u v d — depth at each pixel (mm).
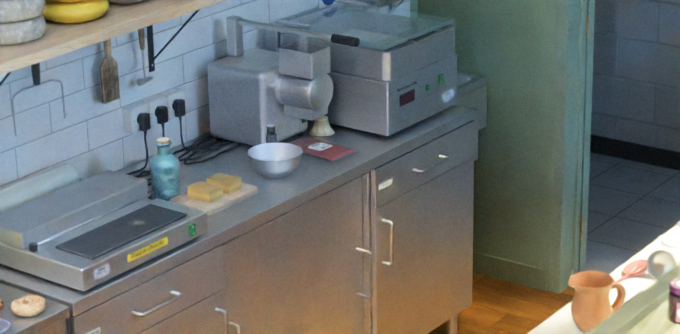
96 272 4254
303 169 5111
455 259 5752
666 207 7187
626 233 6914
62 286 4291
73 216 4465
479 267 6532
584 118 6244
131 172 5094
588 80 6198
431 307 5681
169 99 5200
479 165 6402
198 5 4735
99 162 5052
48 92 4813
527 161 6261
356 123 5409
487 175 6393
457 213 5702
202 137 5420
